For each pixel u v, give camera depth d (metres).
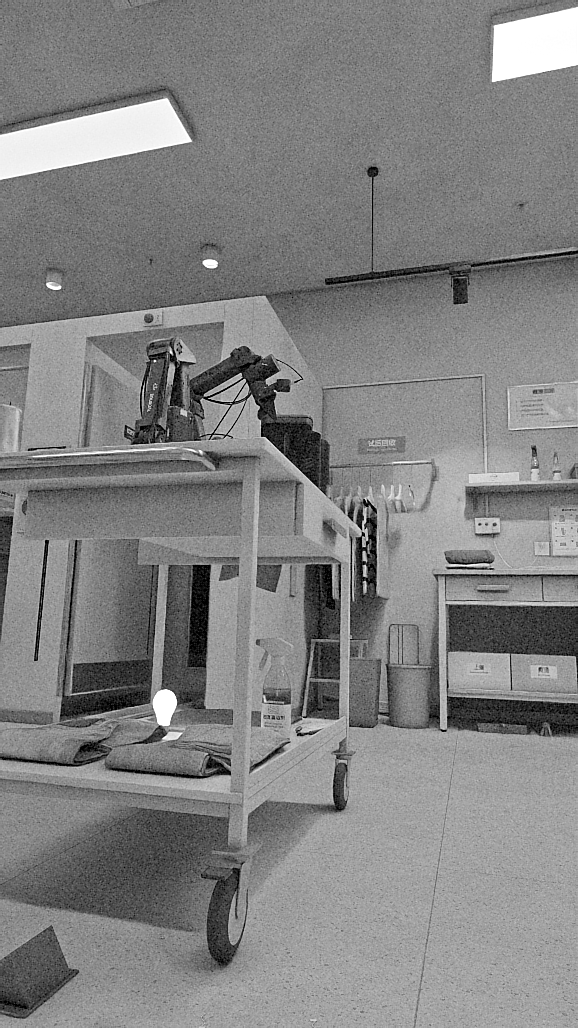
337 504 3.888
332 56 2.820
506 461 4.147
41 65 2.906
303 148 3.360
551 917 1.150
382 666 4.137
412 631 4.123
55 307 5.113
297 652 3.763
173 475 1.185
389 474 4.344
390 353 4.492
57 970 0.895
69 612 3.637
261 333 3.261
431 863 1.406
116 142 3.303
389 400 4.434
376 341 4.536
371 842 1.537
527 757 2.695
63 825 1.602
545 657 3.364
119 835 1.537
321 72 2.902
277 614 3.392
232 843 1.022
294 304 4.765
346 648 1.921
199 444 1.120
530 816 1.801
